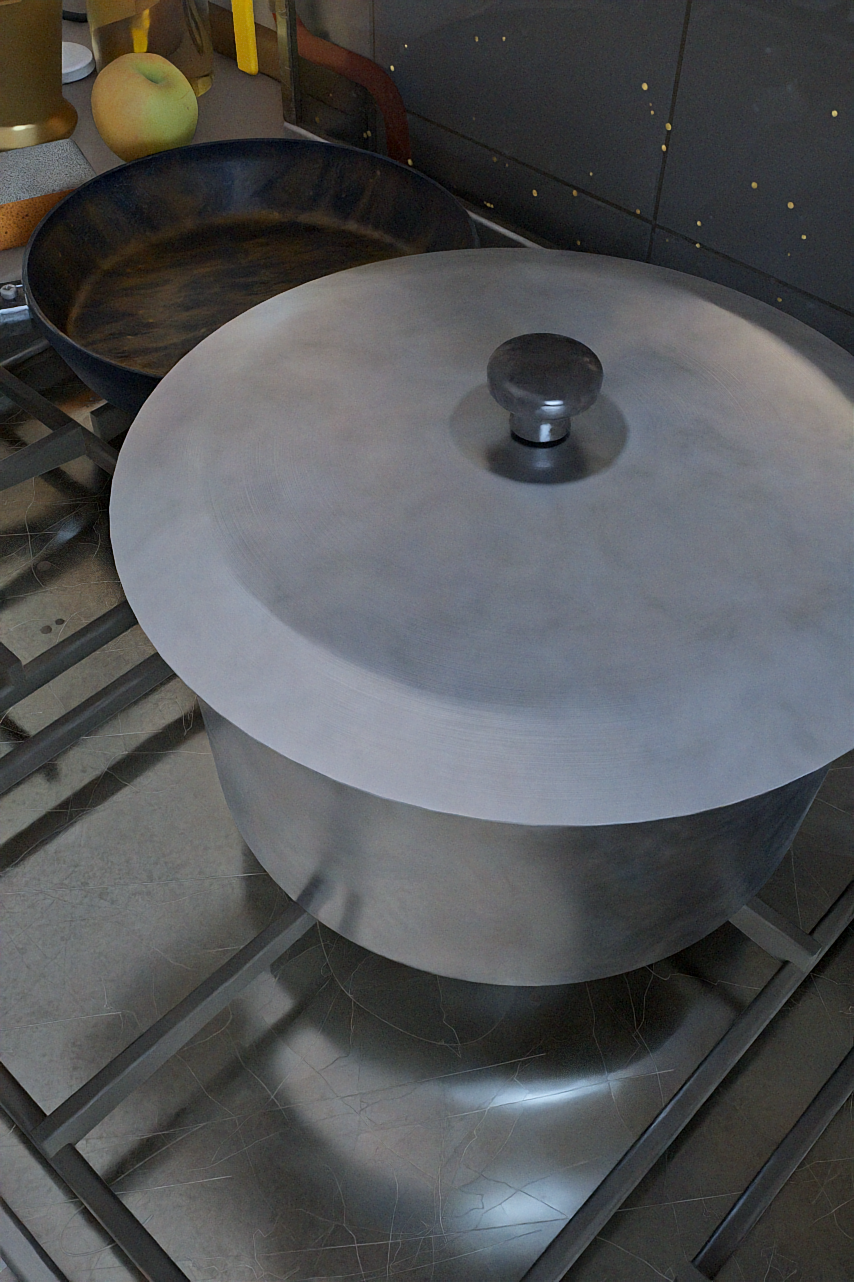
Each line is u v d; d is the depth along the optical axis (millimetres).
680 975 531
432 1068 503
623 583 391
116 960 532
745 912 503
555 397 404
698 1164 480
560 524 405
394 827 398
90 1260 454
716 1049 475
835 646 385
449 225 774
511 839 387
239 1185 472
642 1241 461
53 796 587
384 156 797
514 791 355
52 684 632
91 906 549
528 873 403
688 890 434
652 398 449
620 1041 512
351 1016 517
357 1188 472
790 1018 519
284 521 411
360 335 479
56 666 602
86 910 548
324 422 442
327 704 370
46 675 600
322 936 541
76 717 575
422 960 464
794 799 430
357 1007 520
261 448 435
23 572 683
